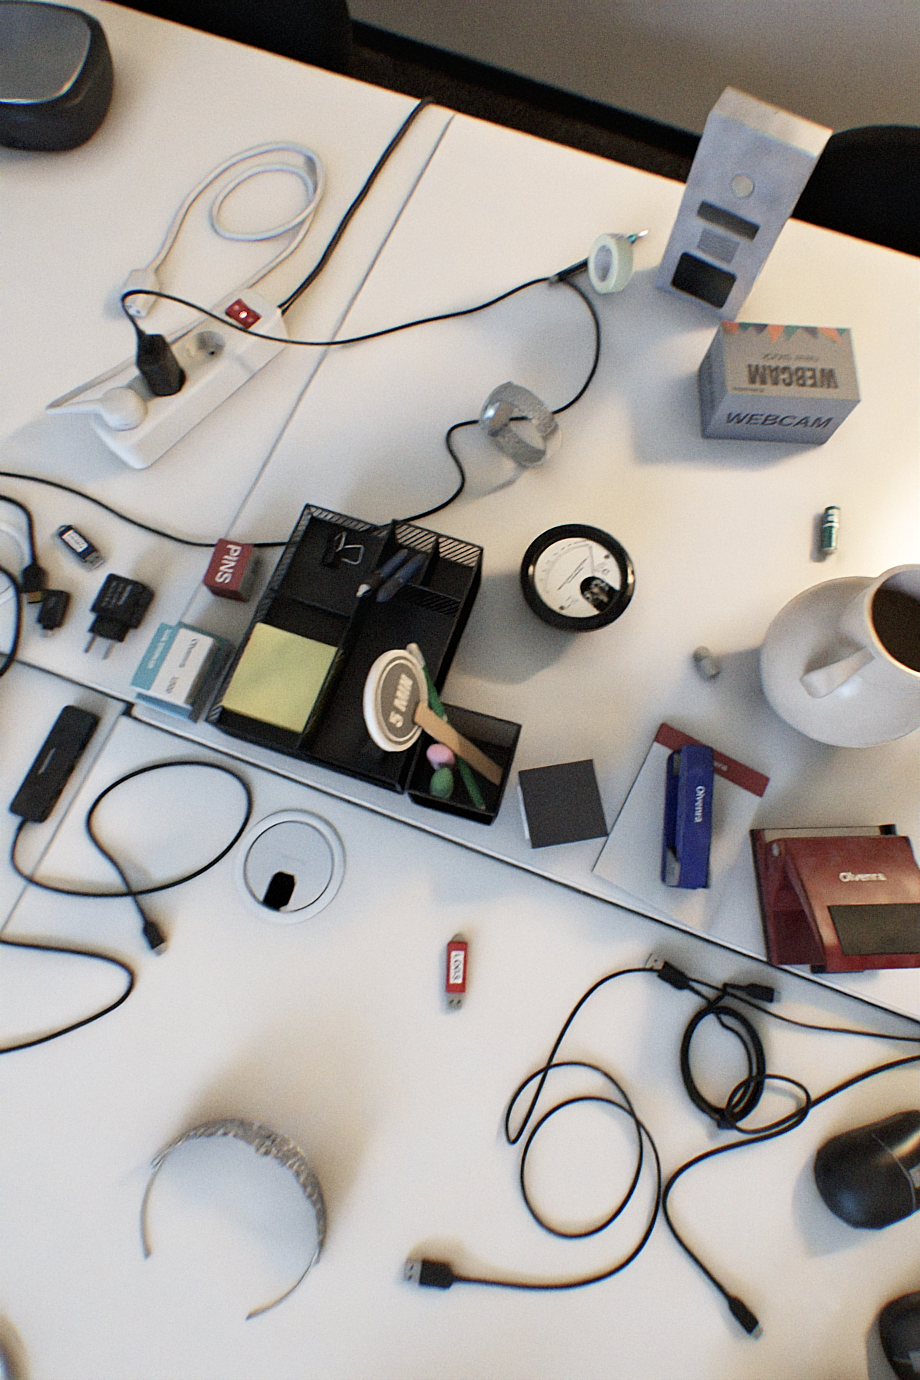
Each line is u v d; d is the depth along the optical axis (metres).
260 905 0.594
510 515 0.690
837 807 0.621
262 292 0.765
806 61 1.580
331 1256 0.528
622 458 0.714
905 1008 0.576
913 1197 0.522
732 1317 0.527
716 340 0.690
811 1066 0.577
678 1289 0.530
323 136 0.833
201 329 0.699
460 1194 0.542
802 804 0.620
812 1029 0.585
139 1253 0.523
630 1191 0.545
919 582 0.519
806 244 0.805
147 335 0.632
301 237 0.783
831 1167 0.538
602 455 0.714
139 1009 0.570
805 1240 0.542
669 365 0.749
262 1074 0.560
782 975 0.596
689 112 1.765
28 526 0.660
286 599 0.617
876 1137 0.544
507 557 0.677
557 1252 0.534
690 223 0.695
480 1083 0.564
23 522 0.676
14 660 0.654
